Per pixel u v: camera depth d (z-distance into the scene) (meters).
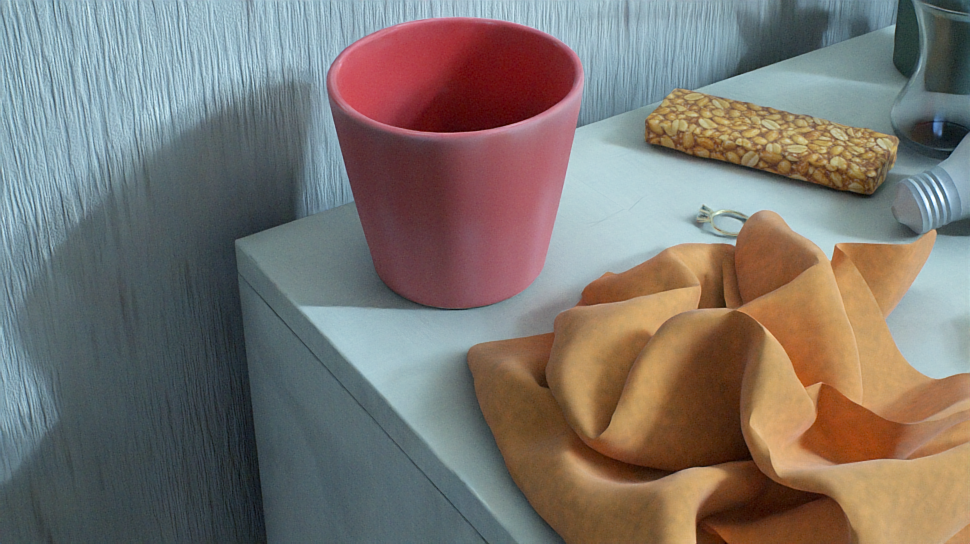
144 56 0.728
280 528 0.855
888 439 0.615
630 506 0.583
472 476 0.639
